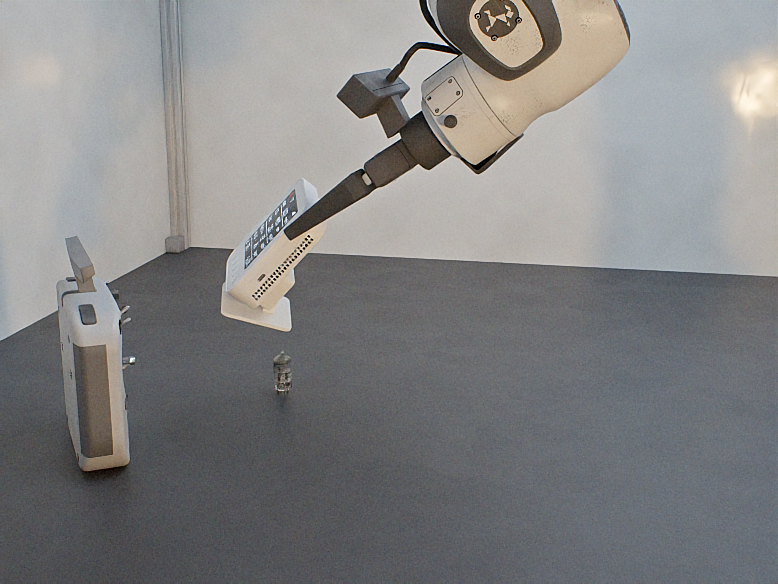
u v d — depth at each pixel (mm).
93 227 1542
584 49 789
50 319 1398
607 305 1502
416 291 1571
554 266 1752
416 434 1010
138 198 1700
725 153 1660
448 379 1172
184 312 1440
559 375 1190
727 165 1665
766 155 1649
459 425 1035
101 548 781
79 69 1469
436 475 917
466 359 1245
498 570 756
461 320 1415
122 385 880
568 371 1205
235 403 1089
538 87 806
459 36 762
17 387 1131
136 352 1258
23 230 1341
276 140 1796
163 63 1766
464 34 756
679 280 1661
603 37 785
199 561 764
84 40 1479
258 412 1064
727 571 758
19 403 1082
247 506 853
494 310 1468
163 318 1409
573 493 884
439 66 1709
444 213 1774
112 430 878
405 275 1675
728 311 1476
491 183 1745
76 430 904
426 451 970
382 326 1382
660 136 1672
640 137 1678
